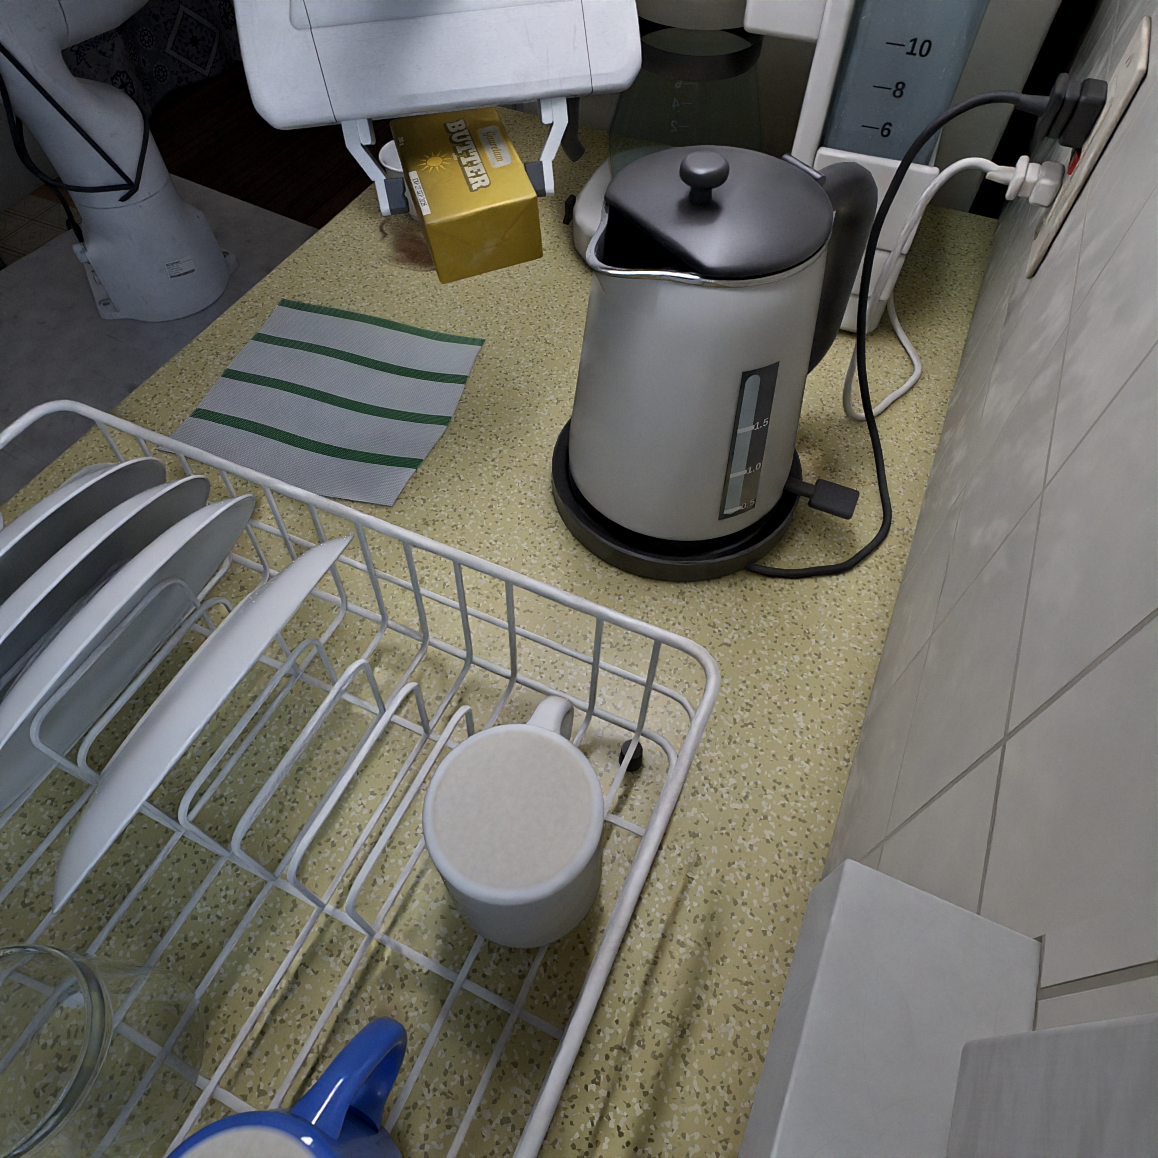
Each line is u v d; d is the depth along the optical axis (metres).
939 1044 0.154
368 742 0.352
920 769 0.303
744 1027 0.373
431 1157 0.344
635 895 0.290
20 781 0.385
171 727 0.266
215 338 0.667
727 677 0.481
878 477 0.570
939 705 0.311
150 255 0.913
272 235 1.077
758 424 0.436
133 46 2.590
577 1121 0.352
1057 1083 0.118
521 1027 0.373
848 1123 0.146
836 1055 0.153
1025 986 0.160
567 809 0.314
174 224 0.914
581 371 0.471
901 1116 0.147
